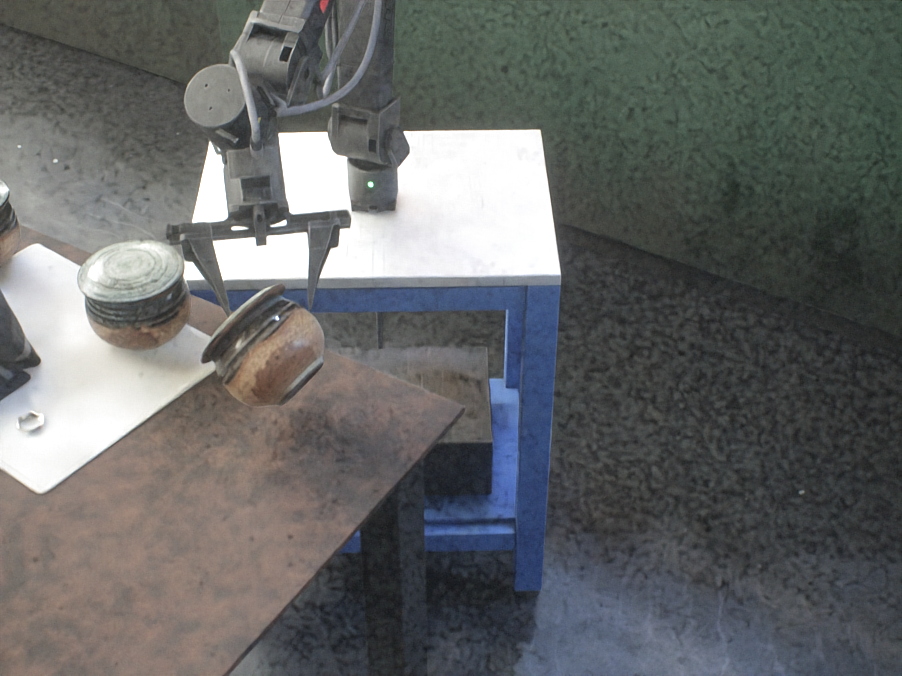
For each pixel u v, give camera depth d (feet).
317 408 4.327
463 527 6.001
